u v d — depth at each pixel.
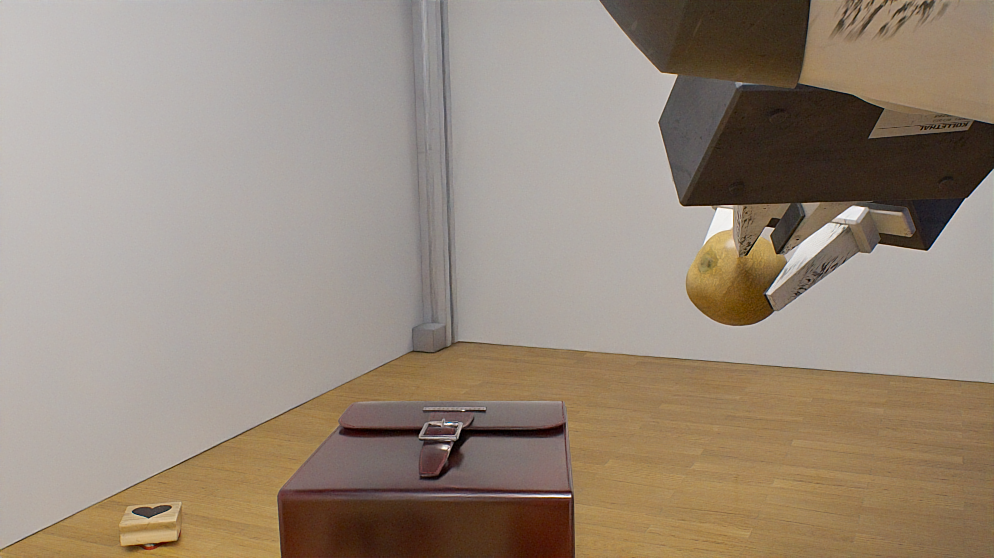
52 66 0.898
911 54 0.197
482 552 0.724
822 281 1.350
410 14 1.480
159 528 0.863
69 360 0.931
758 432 1.124
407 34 1.475
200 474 1.039
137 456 1.016
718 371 1.375
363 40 1.367
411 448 0.817
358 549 0.731
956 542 0.838
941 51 0.195
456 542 0.724
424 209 1.527
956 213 1.271
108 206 0.965
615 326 1.478
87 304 0.947
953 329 1.295
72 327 0.932
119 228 0.980
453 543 0.725
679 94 0.401
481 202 1.531
